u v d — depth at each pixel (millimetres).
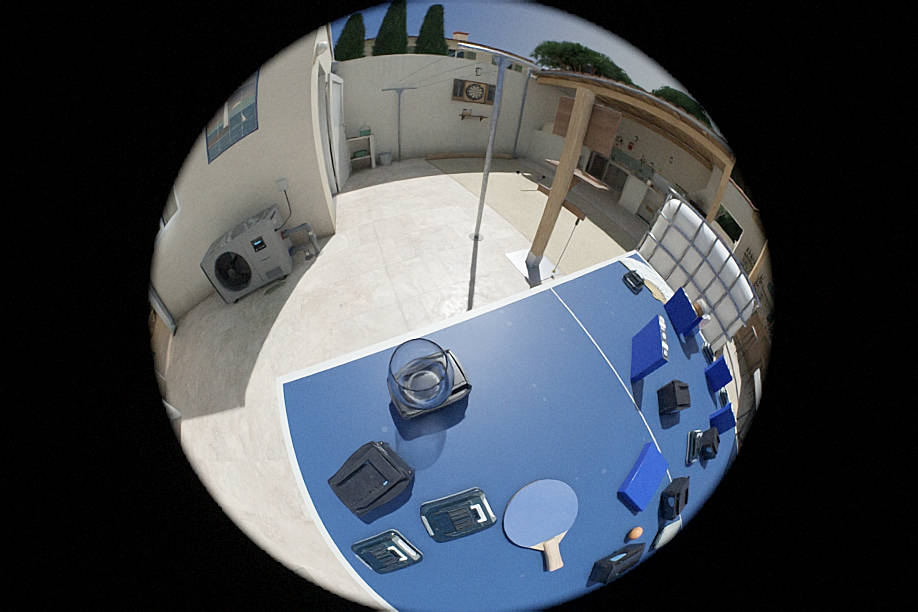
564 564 135
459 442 329
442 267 1705
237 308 1232
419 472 287
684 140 1836
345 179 2866
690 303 458
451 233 2020
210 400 657
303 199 1462
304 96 698
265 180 1068
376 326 1320
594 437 332
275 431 773
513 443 332
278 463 652
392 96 2530
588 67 1823
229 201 902
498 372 420
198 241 801
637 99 1340
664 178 3508
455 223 2146
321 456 270
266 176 1048
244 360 980
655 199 2992
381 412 348
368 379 384
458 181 2995
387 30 1534
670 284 1081
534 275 1742
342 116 2123
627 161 4475
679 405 302
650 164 3663
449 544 197
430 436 332
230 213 988
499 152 4601
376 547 156
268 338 1136
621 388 401
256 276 1270
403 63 1934
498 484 281
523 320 506
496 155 4348
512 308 525
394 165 3528
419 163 3628
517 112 3713
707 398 340
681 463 227
